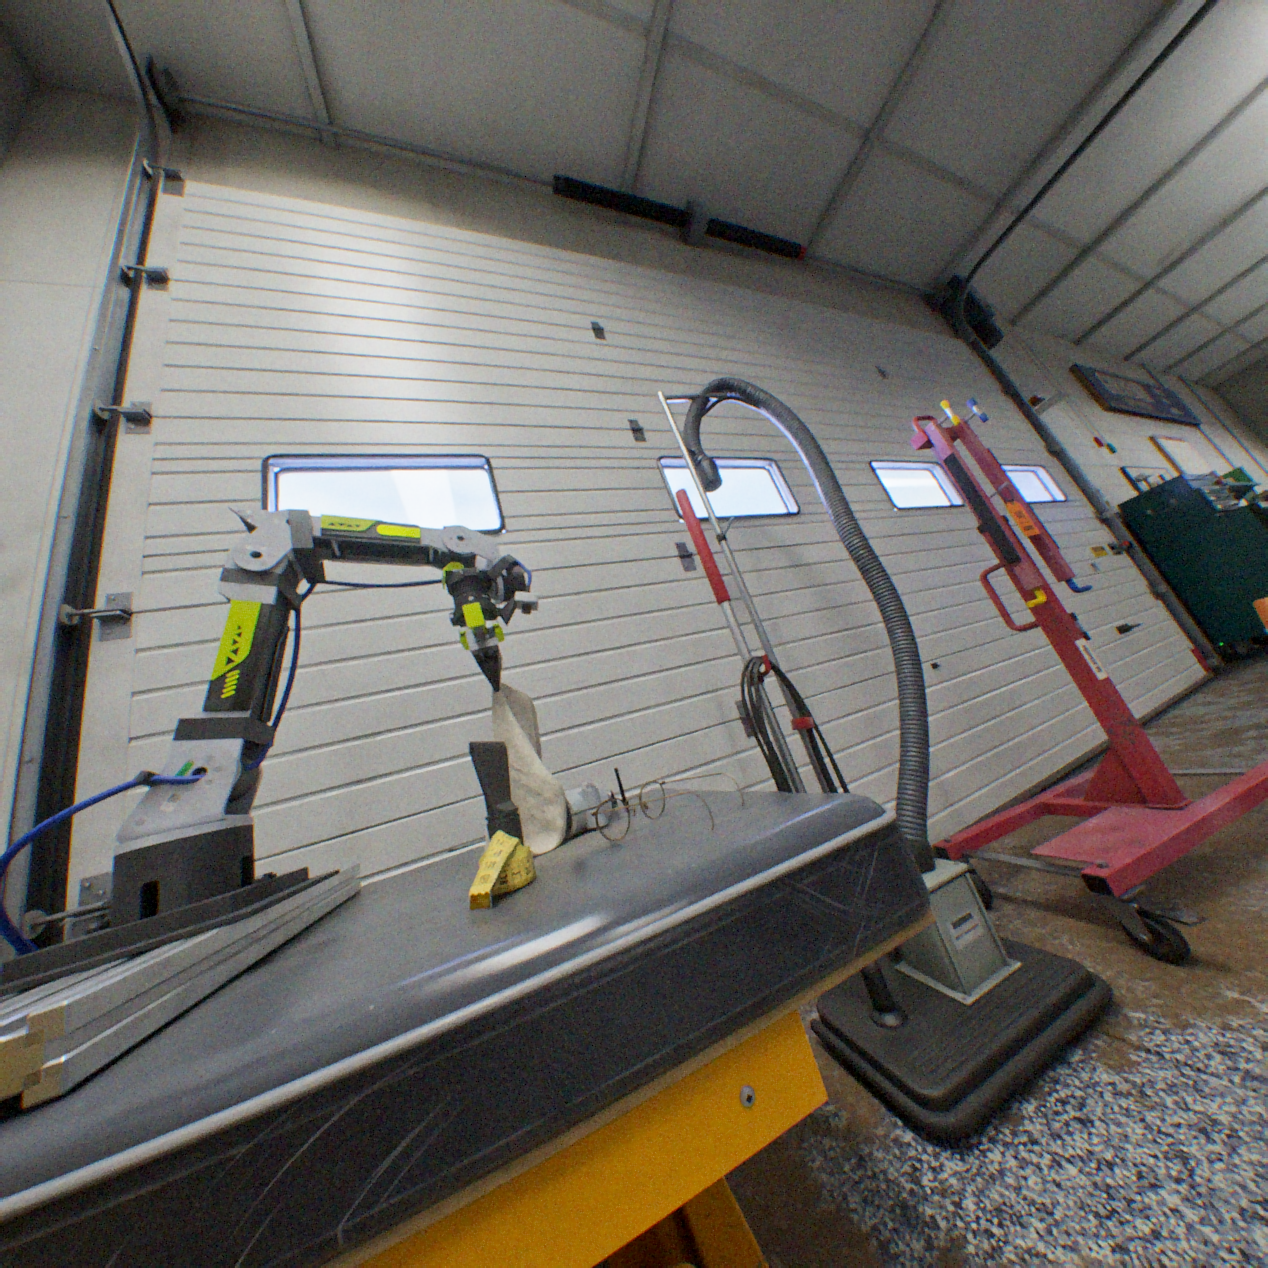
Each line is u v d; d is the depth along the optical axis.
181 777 0.339
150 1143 0.140
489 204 1.798
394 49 1.465
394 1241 0.151
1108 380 3.878
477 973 0.190
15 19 1.163
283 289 1.199
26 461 0.868
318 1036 0.169
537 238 1.809
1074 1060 0.501
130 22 1.241
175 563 0.842
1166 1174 0.366
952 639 1.550
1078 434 3.107
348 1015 0.177
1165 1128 0.401
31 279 1.023
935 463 2.028
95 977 0.208
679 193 2.143
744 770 1.071
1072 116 2.246
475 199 1.780
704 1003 0.202
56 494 0.864
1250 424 5.848
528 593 0.583
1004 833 0.950
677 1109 0.197
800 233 2.497
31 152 1.169
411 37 1.451
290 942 0.346
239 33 1.331
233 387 1.031
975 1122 0.447
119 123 1.321
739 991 0.208
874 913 0.241
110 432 0.926
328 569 0.936
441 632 0.963
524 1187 0.173
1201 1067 0.444
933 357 2.597
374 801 0.797
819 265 2.722
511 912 0.248
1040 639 1.744
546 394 1.371
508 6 1.447
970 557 1.813
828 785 0.691
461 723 0.901
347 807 0.780
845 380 2.083
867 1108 0.527
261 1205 0.142
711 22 1.615
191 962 0.239
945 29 1.799
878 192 2.391
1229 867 0.741
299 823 0.748
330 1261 0.145
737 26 1.643
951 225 2.695
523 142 1.801
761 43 1.706
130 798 0.686
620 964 0.200
